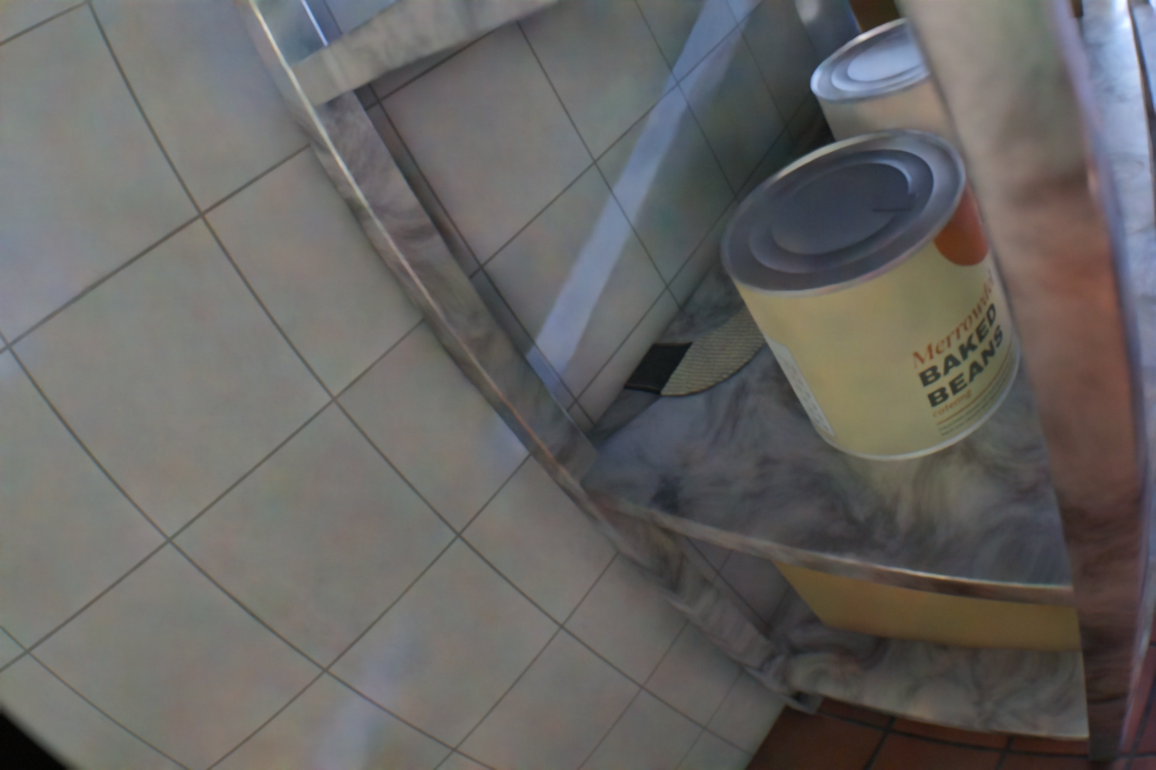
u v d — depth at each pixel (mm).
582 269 547
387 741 275
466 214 482
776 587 603
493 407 432
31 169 270
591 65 617
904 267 301
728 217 708
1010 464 289
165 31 352
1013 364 346
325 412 358
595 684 410
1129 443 156
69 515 216
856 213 360
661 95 678
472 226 482
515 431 433
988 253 344
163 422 283
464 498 404
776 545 314
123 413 267
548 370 493
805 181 424
